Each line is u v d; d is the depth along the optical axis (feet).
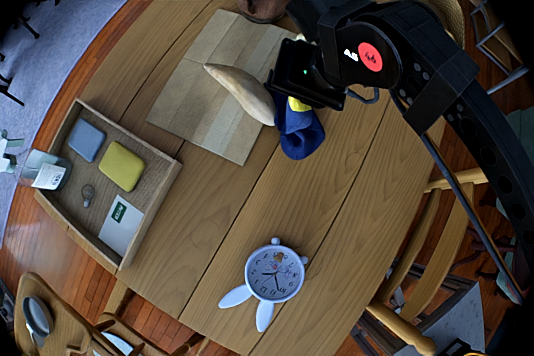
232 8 1.888
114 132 1.758
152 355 2.162
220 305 1.518
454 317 1.547
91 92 1.817
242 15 1.860
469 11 4.736
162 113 1.770
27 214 4.130
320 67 0.872
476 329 1.518
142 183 1.716
